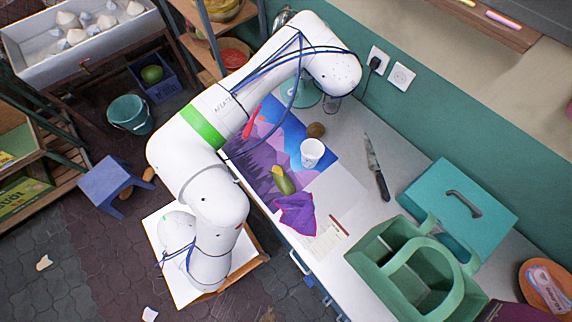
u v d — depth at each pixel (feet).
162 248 3.196
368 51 2.969
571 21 1.468
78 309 4.751
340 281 2.519
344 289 2.485
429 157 3.221
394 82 2.880
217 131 1.659
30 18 4.963
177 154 1.529
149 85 7.231
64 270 5.078
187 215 2.653
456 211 2.507
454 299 1.677
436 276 2.181
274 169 2.918
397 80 2.826
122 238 5.336
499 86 2.062
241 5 3.766
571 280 2.392
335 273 2.553
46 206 5.717
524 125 2.086
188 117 1.605
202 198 1.437
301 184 2.999
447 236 2.471
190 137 1.594
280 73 1.783
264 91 1.791
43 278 5.020
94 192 4.963
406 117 3.122
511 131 2.197
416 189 2.625
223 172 1.603
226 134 1.721
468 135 2.570
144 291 4.861
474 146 2.590
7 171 4.304
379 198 2.893
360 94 3.572
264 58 1.732
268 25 4.456
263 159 3.167
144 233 5.370
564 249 2.457
